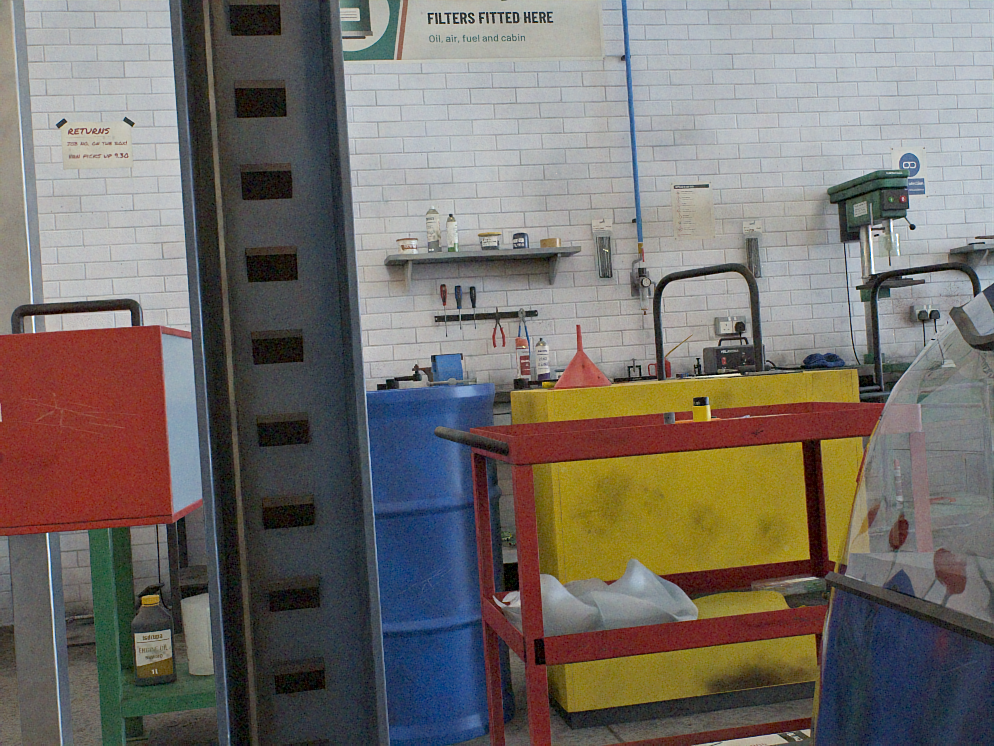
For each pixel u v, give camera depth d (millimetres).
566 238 5452
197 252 1193
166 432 1411
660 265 5543
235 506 1278
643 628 1895
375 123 5280
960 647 394
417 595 2916
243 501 1281
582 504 2984
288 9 1376
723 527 3061
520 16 5424
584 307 5464
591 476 2990
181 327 5091
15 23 1701
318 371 1376
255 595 1357
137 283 5057
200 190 1344
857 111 5766
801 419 1958
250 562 1356
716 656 3050
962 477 5847
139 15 5079
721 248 5608
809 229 5702
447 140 5345
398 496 2913
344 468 1380
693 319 5572
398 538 2913
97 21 5043
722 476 3063
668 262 5552
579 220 5466
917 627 443
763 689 3086
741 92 5643
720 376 3223
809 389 3117
